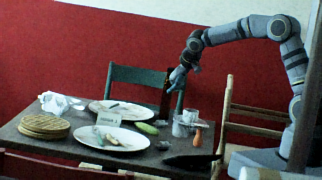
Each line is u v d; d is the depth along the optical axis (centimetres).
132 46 334.7
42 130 229.5
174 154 238.1
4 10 338.3
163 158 231.8
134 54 335.4
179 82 233.2
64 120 243.3
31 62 342.3
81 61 339.2
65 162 351.3
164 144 240.5
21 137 228.9
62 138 234.0
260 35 210.1
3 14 338.8
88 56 338.2
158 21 330.7
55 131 231.0
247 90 332.6
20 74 344.3
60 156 222.8
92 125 256.8
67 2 333.8
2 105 348.9
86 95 342.5
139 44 334.1
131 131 249.4
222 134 293.1
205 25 328.4
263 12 324.0
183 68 231.4
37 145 223.6
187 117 277.0
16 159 180.7
